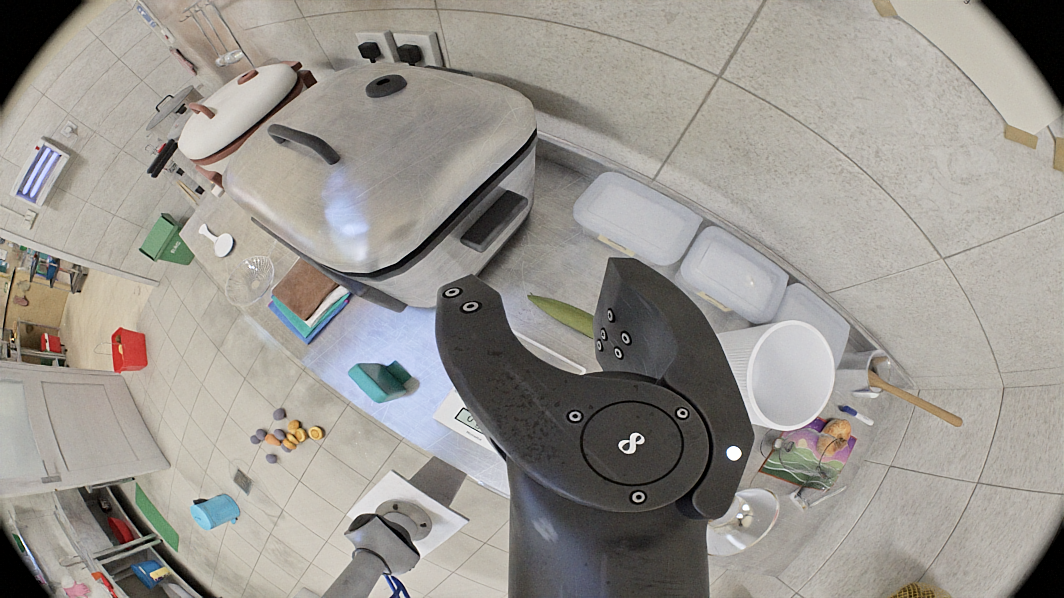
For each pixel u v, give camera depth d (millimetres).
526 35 284
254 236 511
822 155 240
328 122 246
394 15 287
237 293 488
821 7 76
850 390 393
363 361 468
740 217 438
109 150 512
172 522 1003
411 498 463
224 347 1296
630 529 66
